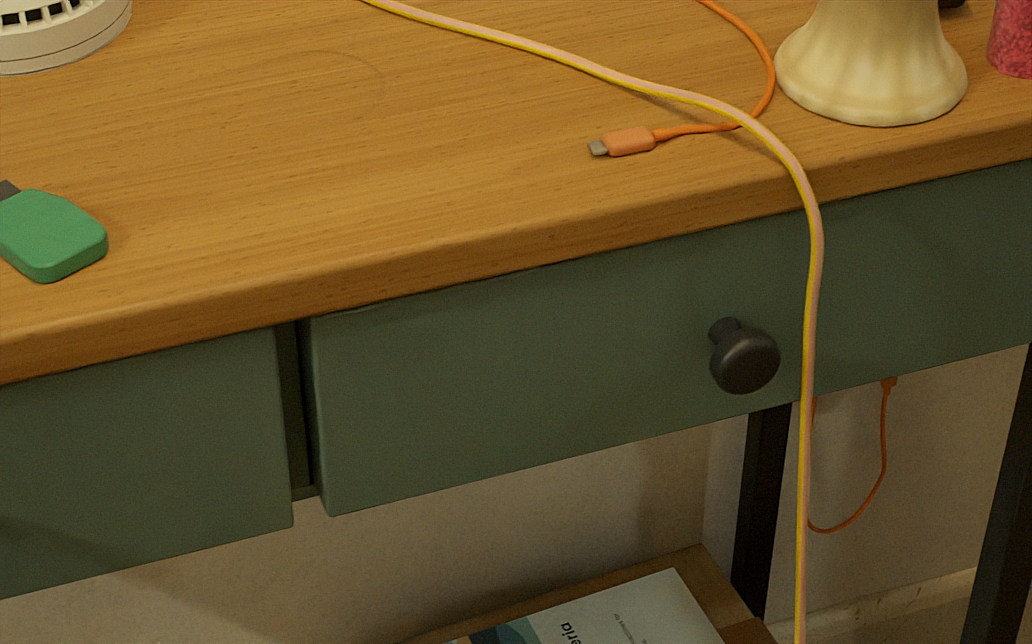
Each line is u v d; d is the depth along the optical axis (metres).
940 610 1.523
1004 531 0.978
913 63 0.769
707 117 0.777
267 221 0.722
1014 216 0.821
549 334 0.768
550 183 0.741
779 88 0.794
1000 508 0.976
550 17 0.840
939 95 0.775
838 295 0.813
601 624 1.230
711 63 0.810
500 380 0.775
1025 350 1.382
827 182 0.761
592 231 0.734
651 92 0.781
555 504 1.309
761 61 0.811
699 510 1.367
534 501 1.300
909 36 0.764
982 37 0.826
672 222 0.746
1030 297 0.858
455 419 0.780
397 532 1.272
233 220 0.722
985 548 1.001
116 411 0.715
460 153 0.757
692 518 1.370
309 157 0.755
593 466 1.299
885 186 0.774
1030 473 0.944
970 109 0.782
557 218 0.725
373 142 0.763
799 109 0.782
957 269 0.829
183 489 0.752
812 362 0.798
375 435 0.770
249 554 1.237
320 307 0.711
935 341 0.854
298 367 0.765
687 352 0.803
